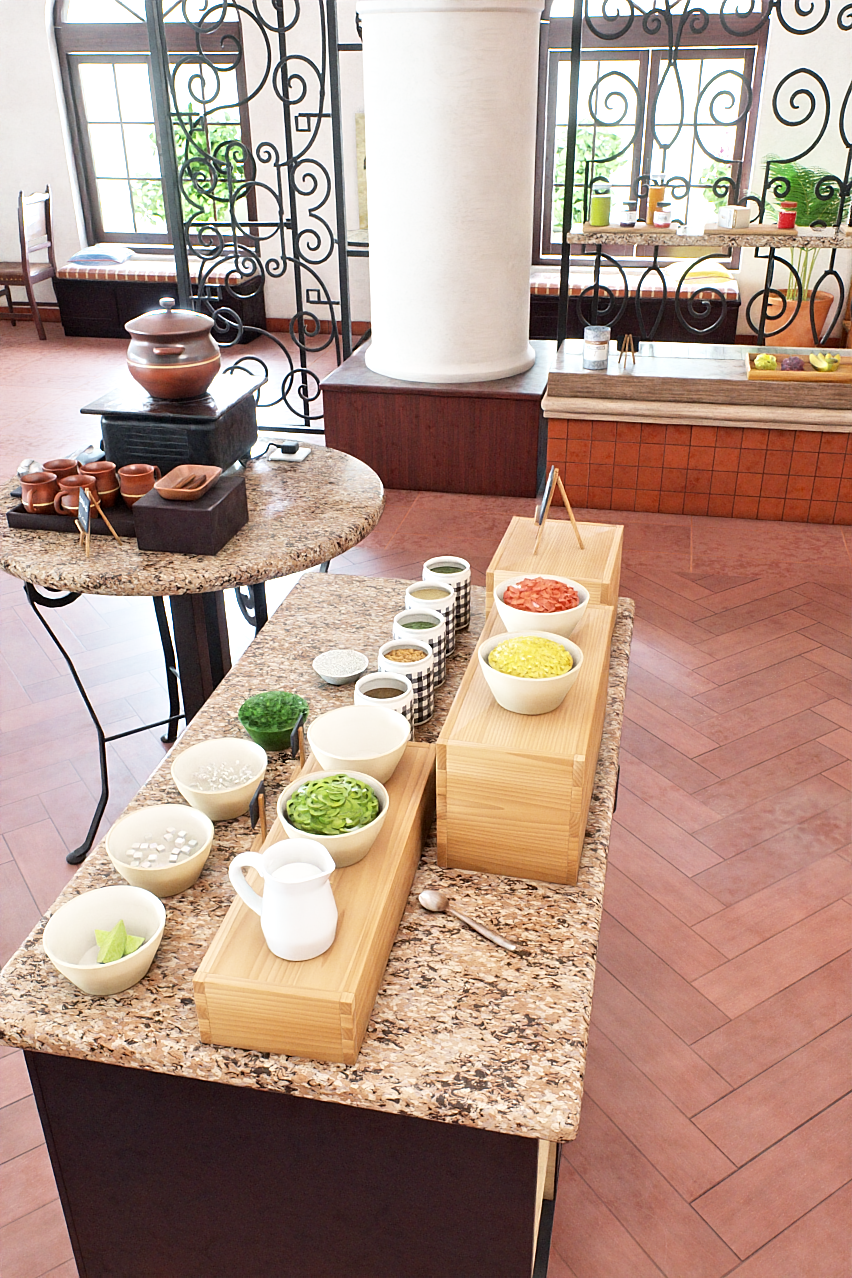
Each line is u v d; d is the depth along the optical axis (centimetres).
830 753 318.7
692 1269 184.7
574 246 755.3
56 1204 196.1
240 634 387.6
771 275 471.6
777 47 666.9
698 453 470.4
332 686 173.0
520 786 126.0
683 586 419.4
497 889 130.5
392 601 199.8
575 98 472.1
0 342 787.9
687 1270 184.5
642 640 381.0
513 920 125.9
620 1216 192.9
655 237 462.5
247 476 266.2
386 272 490.9
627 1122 209.6
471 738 126.7
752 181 702.6
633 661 367.9
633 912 260.4
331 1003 104.6
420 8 431.8
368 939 111.4
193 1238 130.8
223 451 258.7
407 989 116.7
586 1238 189.4
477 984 117.3
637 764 314.5
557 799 125.6
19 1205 196.0
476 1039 110.8
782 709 340.2
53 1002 115.7
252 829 141.1
